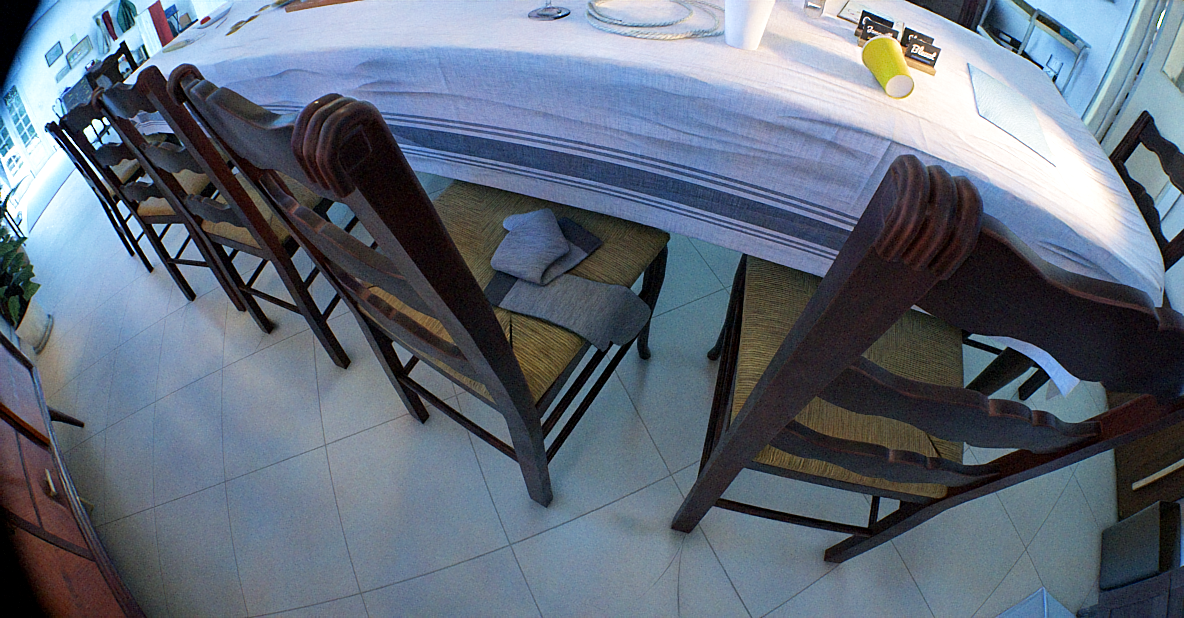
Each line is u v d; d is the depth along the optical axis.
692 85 0.510
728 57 0.597
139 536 0.700
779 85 0.532
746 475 1.005
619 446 1.042
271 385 1.068
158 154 0.535
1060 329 0.171
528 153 0.718
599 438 1.052
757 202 0.645
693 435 1.062
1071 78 1.531
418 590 0.816
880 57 0.566
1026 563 0.797
